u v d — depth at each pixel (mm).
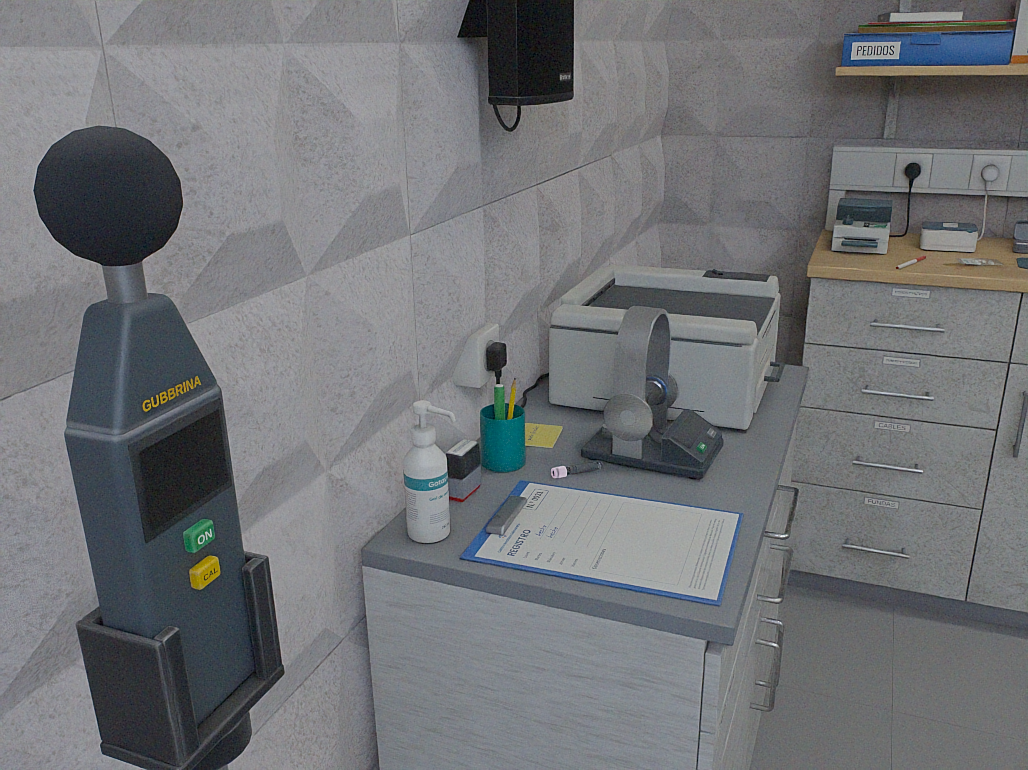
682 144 2536
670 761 1075
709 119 2489
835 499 2212
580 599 1046
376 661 1205
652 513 1215
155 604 426
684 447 1309
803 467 2216
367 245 1148
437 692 1181
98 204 368
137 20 756
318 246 1042
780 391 1640
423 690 1190
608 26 1949
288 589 1020
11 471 679
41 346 698
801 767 1797
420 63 1208
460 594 1112
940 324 1989
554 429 1480
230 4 848
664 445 1318
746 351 1416
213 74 845
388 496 1220
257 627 492
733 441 1439
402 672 1193
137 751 452
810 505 2241
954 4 2172
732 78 2422
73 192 366
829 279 2046
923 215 2351
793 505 1406
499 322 1567
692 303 1638
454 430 1411
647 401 1398
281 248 955
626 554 1119
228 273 887
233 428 907
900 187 2301
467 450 1252
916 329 1975
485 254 1505
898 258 2091
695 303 1637
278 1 933
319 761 1124
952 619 2246
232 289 909
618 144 2141
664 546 1135
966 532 2118
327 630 1116
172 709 432
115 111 756
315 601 1072
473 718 1172
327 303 1070
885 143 2347
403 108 1199
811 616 2267
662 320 1369
